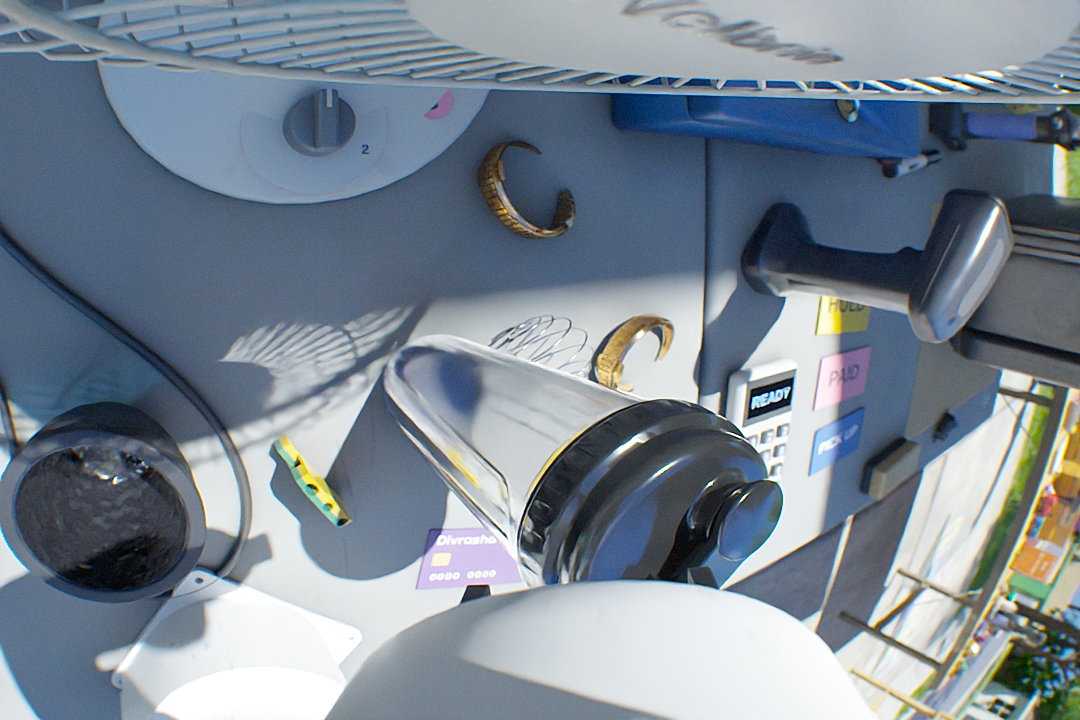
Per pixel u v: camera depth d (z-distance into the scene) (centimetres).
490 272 34.9
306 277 29.7
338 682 28.4
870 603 293.9
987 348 61.3
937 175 61.1
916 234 60.5
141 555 21.9
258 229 27.8
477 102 30.0
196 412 28.4
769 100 29.9
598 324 39.9
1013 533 182.2
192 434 28.5
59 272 23.1
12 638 24.2
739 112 28.9
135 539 22.8
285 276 29.1
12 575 24.0
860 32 5.4
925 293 32.1
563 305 38.1
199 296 27.1
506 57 8.3
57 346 23.8
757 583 206.6
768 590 213.6
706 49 7.1
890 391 65.7
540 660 5.9
